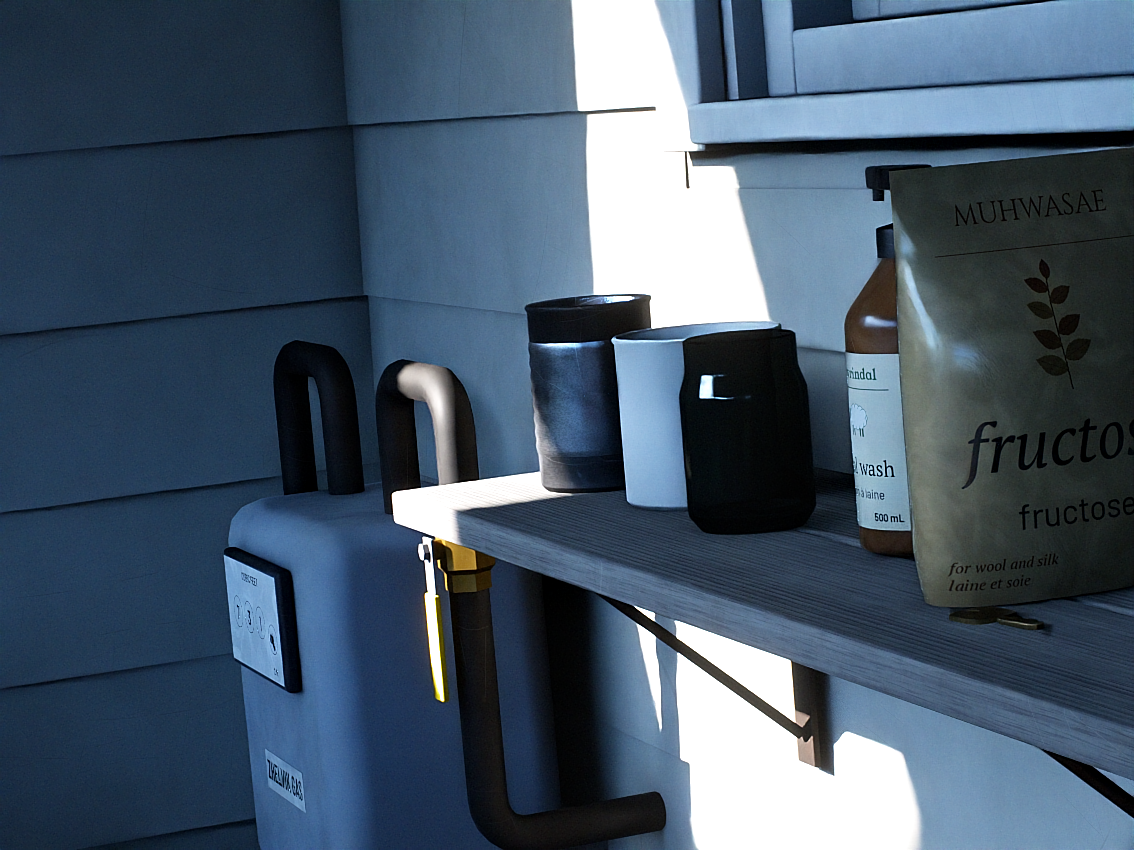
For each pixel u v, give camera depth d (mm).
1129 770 1001
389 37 2388
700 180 1851
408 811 2048
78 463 2451
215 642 2507
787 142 1727
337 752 2036
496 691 1982
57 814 2468
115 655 2475
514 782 2077
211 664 2513
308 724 2068
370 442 2547
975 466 1223
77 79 2426
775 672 1829
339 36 2509
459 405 1955
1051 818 1523
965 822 1611
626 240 1967
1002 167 1241
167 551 2489
